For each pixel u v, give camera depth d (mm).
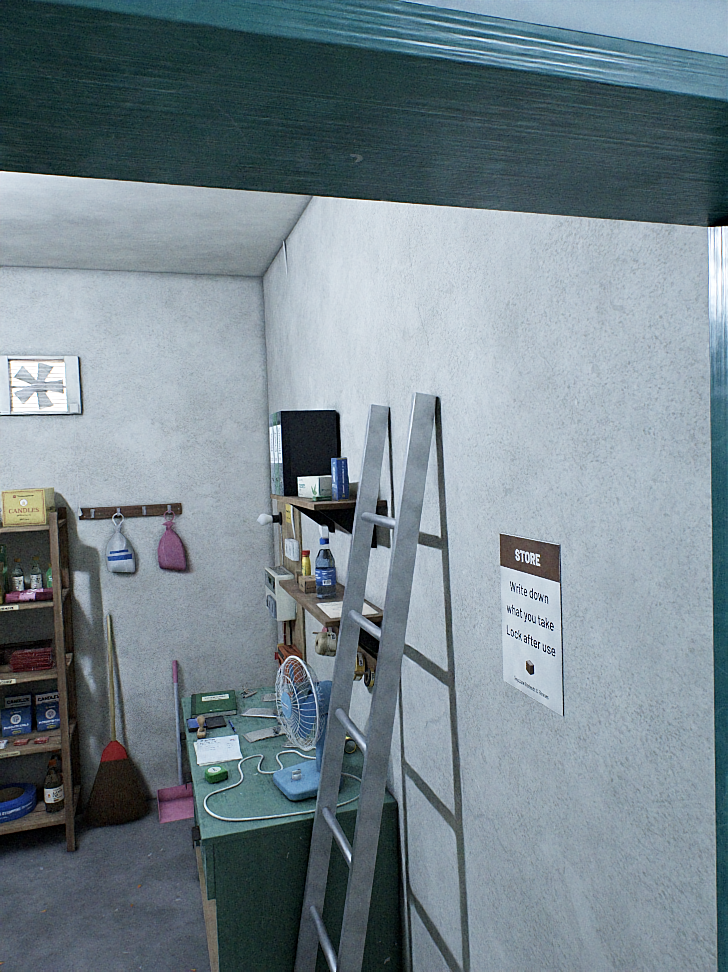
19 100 411
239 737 2590
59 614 3257
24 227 2947
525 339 1266
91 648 3684
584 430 1109
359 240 2177
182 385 3779
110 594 3704
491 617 1445
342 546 2541
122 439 3696
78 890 3002
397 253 1866
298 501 2176
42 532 3595
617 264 1014
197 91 408
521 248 1264
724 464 692
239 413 3875
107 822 3505
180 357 3771
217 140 471
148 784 3794
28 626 3589
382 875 2077
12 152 478
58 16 335
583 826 1163
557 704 1217
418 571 1828
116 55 369
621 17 424
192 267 3644
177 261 3525
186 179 534
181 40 358
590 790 1139
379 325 2033
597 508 1086
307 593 2422
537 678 1277
